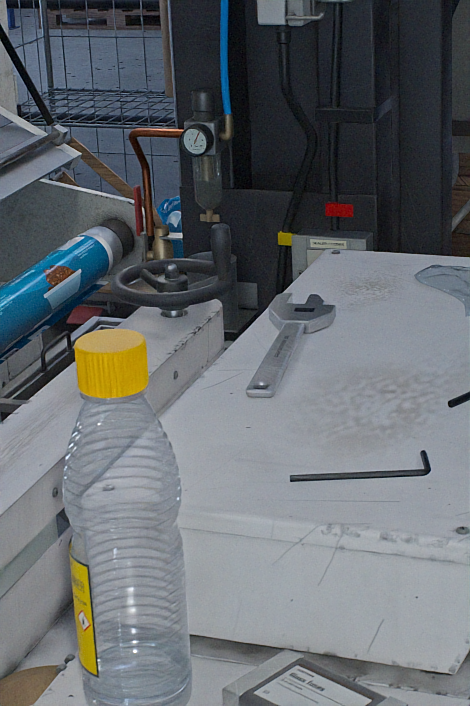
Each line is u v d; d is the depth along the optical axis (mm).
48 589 1270
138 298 1528
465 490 981
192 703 961
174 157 7347
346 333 1253
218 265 1544
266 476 1014
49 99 5222
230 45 2111
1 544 1187
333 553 953
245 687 934
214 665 1000
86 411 911
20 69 3427
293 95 2011
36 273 3123
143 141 7683
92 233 3363
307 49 2145
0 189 3136
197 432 1085
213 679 985
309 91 2165
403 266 1406
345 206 2092
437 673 977
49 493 1257
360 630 966
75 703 967
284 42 1975
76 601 923
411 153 2098
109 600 972
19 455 1281
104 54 9993
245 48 2167
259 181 2298
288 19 1892
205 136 2059
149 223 2227
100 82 9136
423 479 998
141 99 8626
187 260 1622
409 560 936
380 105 2074
